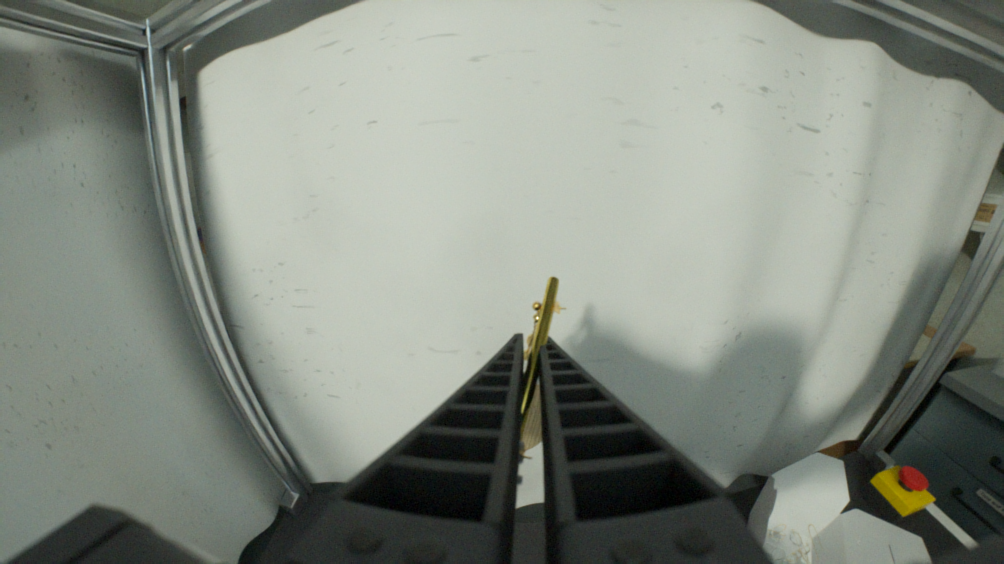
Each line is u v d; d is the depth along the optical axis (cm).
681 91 19.5
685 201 22.7
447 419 6.8
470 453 5.6
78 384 13.1
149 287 20.7
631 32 18.1
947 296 53.4
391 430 33.9
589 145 22.0
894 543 12.9
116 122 15.0
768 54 15.7
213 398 28.8
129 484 15.2
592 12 17.5
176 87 17.8
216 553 22.3
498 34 18.5
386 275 26.0
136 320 18.9
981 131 13.4
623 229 24.7
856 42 13.3
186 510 20.9
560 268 25.9
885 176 18.0
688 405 28.5
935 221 18.0
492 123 21.1
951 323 19.8
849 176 17.9
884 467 26.2
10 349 8.5
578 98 20.5
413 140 21.5
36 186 10.0
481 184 22.6
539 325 12.8
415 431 5.6
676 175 22.3
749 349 27.5
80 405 12.9
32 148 9.3
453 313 26.0
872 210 19.7
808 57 15.6
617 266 26.0
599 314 27.8
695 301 24.9
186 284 23.2
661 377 28.6
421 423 6.0
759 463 35.9
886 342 26.0
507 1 17.4
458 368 27.8
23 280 9.7
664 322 26.9
